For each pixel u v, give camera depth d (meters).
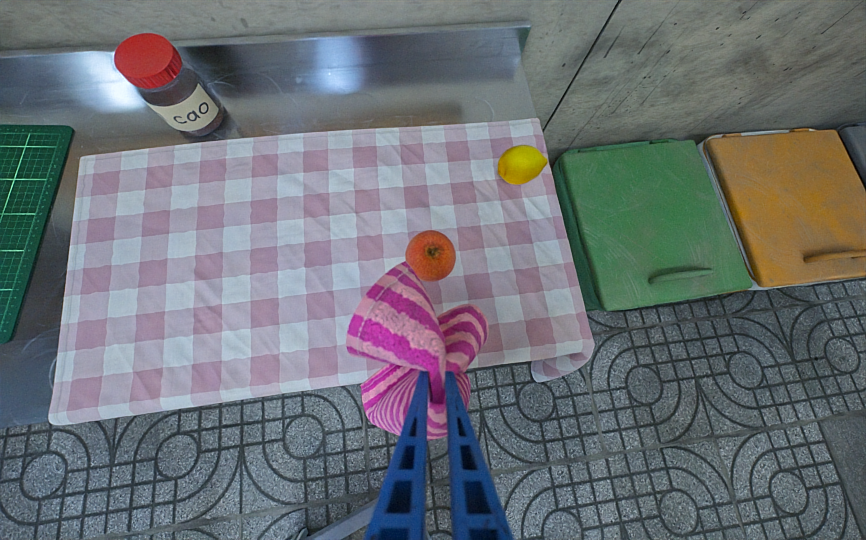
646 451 1.134
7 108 0.471
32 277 0.413
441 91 0.513
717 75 0.668
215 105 0.458
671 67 0.630
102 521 1.012
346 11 0.450
